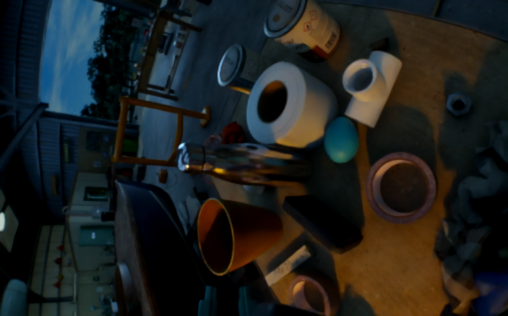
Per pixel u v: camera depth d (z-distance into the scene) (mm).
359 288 303
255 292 1592
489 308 109
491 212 178
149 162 2416
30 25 4089
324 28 341
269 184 352
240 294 178
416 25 263
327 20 339
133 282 1024
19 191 6074
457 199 205
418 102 265
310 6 306
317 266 375
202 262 2387
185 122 3287
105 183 7766
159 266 1038
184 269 1153
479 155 185
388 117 301
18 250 5296
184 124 3316
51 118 5923
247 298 170
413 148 268
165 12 6027
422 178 255
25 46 4307
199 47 3260
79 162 7262
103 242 5937
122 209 1529
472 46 201
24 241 5868
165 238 1306
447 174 229
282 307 53
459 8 657
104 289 6946
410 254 253
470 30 200
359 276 308
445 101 234
